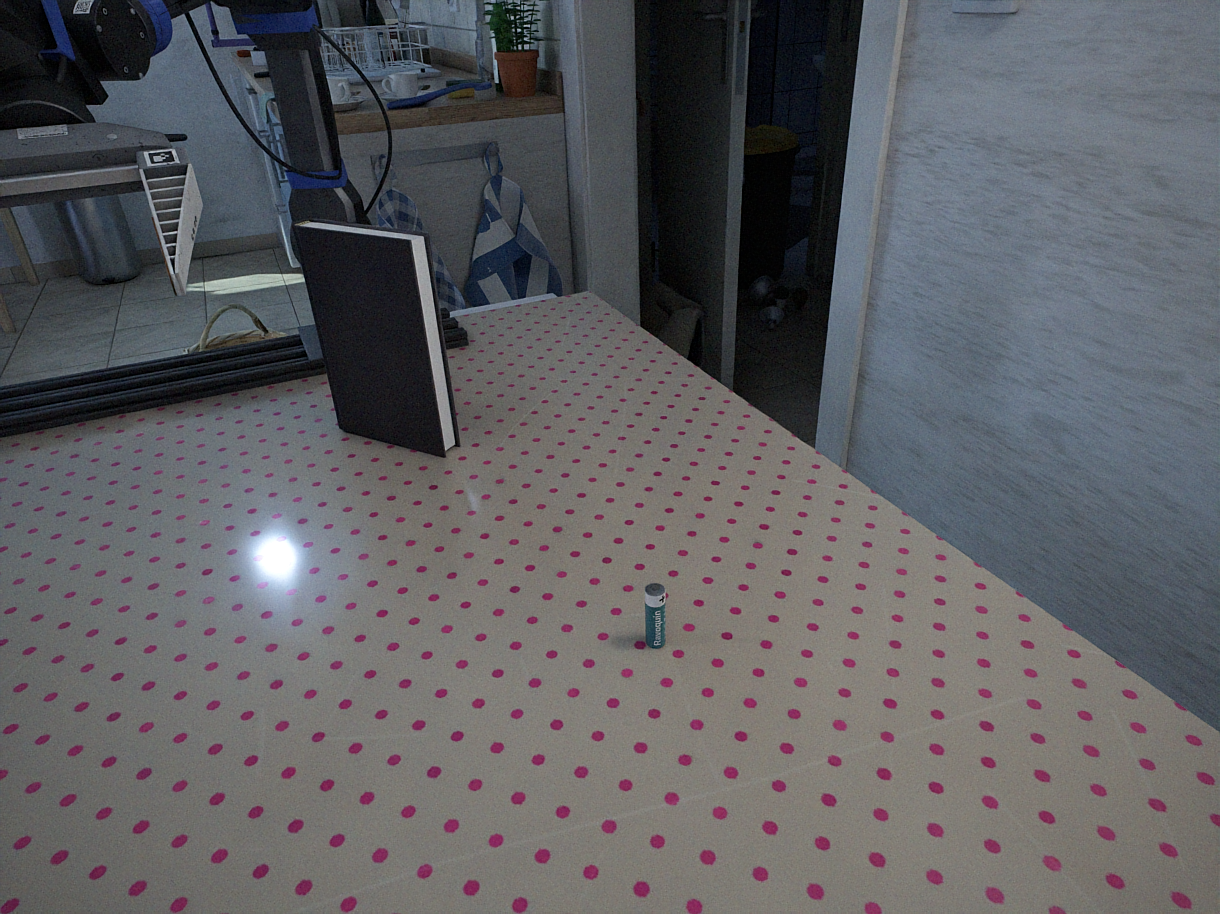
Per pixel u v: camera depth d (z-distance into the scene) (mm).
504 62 1868
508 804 473
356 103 1800
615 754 500
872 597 616
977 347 962
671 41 2488
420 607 626
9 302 3586
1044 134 822
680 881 429
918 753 493
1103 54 752
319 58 862
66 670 584
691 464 795
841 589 625
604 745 506
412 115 1797
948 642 572
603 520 718
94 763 512
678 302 2564
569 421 883
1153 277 757
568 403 921
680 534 695
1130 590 856
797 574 643
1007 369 931
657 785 480
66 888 442
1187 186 713
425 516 734
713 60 2120
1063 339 857
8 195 502
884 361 1115
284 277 3767
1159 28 705
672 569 654
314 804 479
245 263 3986
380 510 746
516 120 1895
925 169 971
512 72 1875
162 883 441
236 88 3849
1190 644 811
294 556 690
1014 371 923
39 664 591
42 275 3861
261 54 2967
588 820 462
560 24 1836
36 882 446
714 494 747
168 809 481
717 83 2110
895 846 442
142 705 552
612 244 1994
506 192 1934
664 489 757
